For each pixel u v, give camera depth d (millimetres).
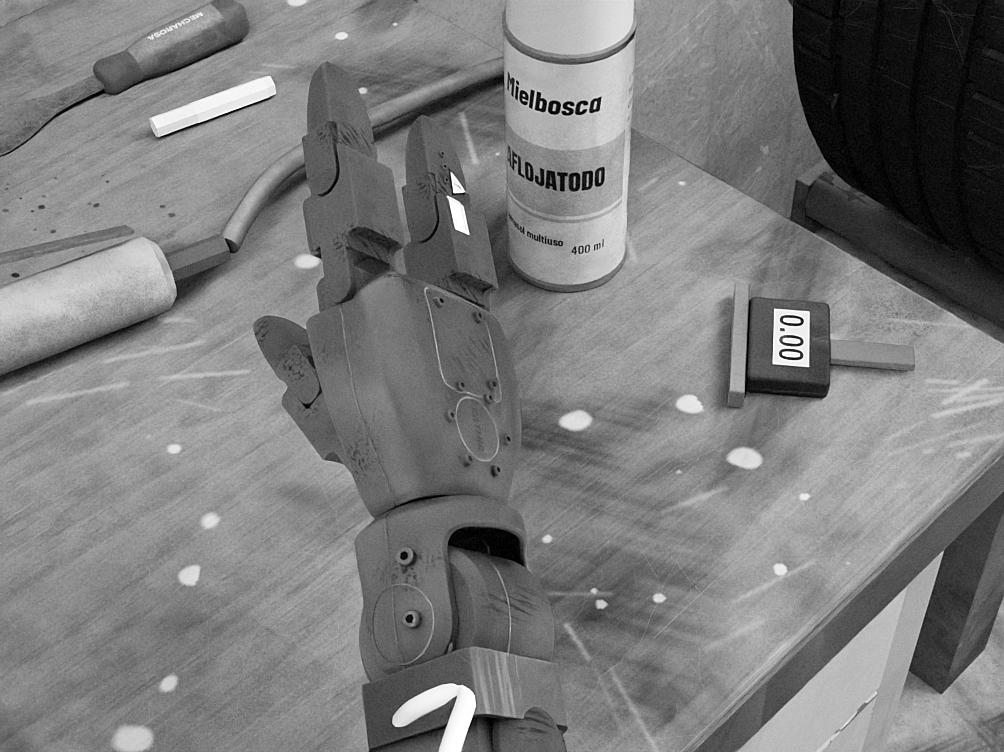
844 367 815
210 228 899
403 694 511
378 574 530
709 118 1788
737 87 1797
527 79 765
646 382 810
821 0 909
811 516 749
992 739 1620
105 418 800
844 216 1187
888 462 771
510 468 570
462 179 640
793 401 800
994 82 850
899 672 997
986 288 1123
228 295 861
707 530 744
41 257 884
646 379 812
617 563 732
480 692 493
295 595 723
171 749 670
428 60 1006
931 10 859
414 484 536
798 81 983
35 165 941
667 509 754
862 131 964
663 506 755
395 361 539
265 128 961
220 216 906
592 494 761
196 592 725
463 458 544
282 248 886
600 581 725
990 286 1122
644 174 924
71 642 708
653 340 831
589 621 711
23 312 790
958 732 1627
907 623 947
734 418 792
